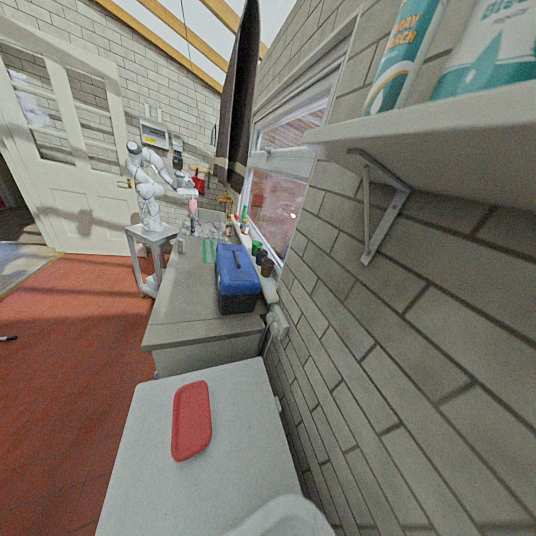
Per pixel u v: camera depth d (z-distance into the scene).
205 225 1.573
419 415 0.239
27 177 1.470
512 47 0.108
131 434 0.380
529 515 0.144
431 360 0.229
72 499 0.669
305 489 0.507
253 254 0.982
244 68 0.425
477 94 0.081
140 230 1.354
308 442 0.502
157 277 1.467
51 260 1.740
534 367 0.148
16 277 1.446
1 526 0.568
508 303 0.165
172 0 0.950
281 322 0.642
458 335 0.203
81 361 1.098
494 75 0.117
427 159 0.139
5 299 1.257
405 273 0.266
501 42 0.112
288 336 0.643
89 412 0.910
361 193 0.347
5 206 2.316
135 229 1.343
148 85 1.548
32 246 1.826
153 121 1.652
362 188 0.344
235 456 0.405
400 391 0.267
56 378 0.981
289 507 0.220
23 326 1.148
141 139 1.745
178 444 0.351
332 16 0.419
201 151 2.025
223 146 0.488
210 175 2.213
